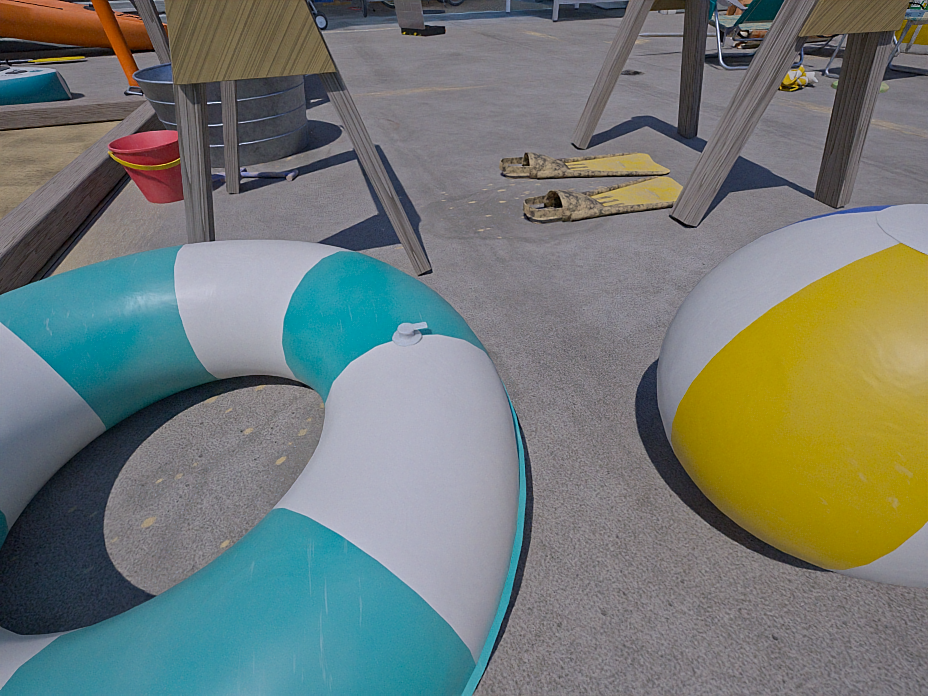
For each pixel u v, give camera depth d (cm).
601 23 514.2
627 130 184.6
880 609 47.4
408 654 29.0
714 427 41.0
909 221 35.7
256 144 158.5
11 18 362.3
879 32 95.0
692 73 156.5
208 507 58.4
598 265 102.8
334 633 27.7
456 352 48.5
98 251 114.1
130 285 60.6
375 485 34.7
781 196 129.9
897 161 149.4
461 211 127.4
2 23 364.3
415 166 157.4
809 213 120.8
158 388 65.5
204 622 28.0
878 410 31.4
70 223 120.5
